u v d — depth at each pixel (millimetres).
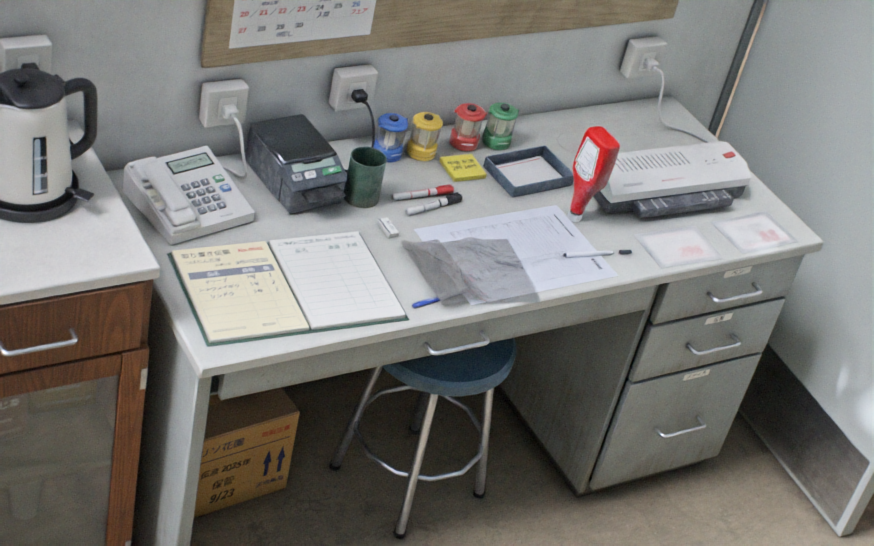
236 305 2705
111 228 2620
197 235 2846
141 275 2554
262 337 2665
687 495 3594
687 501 3578
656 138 3431
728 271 3152
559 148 3324
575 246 3050
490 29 3181
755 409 3789
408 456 3525
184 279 2736
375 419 3601
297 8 2913
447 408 3676
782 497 3648
